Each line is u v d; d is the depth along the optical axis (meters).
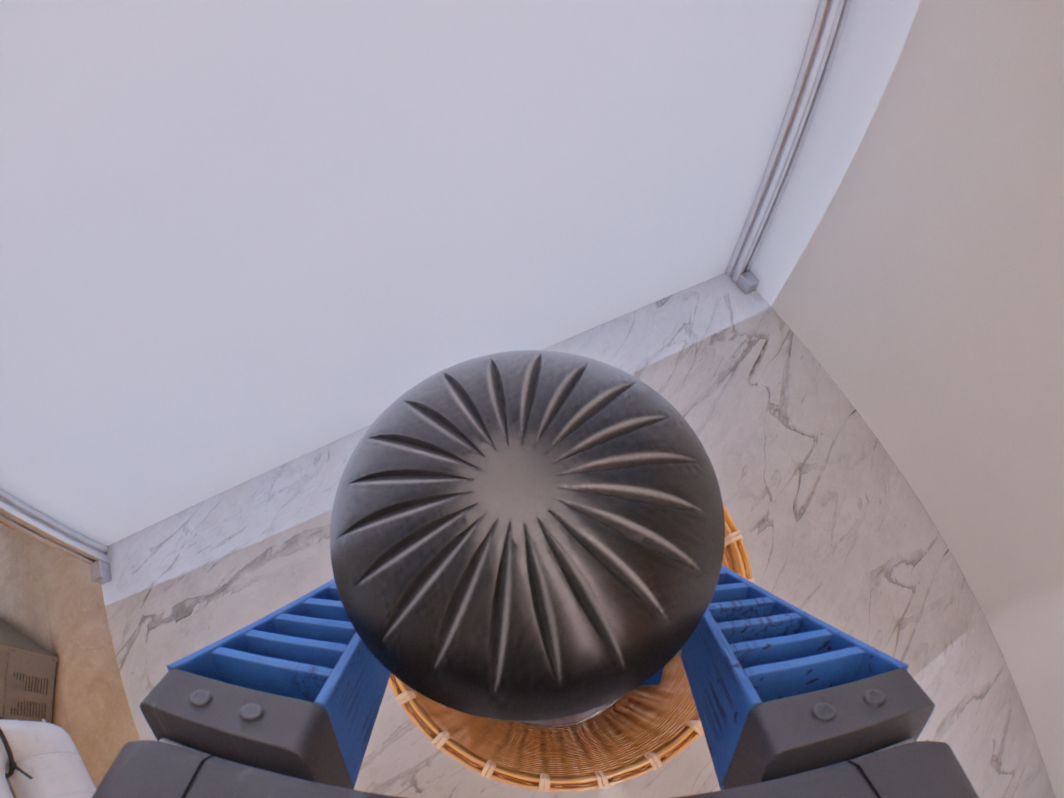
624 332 0.822
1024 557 0.456
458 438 0.090
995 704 0.457
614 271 0.726
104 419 0.453
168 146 0.297
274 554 0.637
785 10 0.437
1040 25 0.206
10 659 0.943
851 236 0.622
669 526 0.081
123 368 0.424
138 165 0.292
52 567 1.394
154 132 0.281
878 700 0.063
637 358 0.797
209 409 0.540
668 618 0.077
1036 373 0.398
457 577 0.077
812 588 0.604
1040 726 0.389
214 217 0.369
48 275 0.301
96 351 0.388
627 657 0.074
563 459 0.086
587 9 0.370
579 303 0.750
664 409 0.099
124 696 1.187
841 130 0.550
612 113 0.486
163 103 0.268
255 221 0.395
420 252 0.526
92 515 0.552
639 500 0.083
